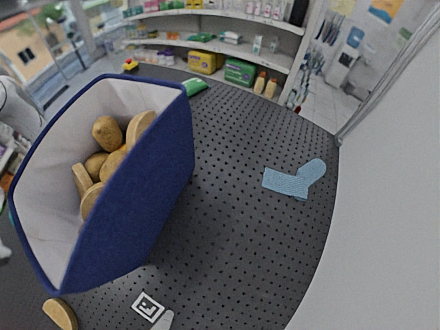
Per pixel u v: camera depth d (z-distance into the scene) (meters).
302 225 0.327
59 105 1.704
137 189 0.161
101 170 0.231
